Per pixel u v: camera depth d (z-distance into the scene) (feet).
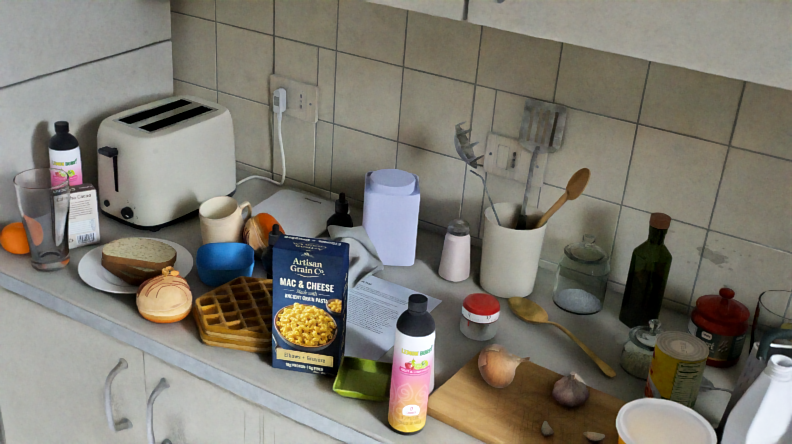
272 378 4.534
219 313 4.811
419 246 5.873
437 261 5.713
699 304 4.895
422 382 4.091
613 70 5.064
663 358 4.398
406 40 5.658
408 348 3.996
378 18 5.703
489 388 4.498
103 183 5.795
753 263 5.055
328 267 4.293
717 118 4.871
